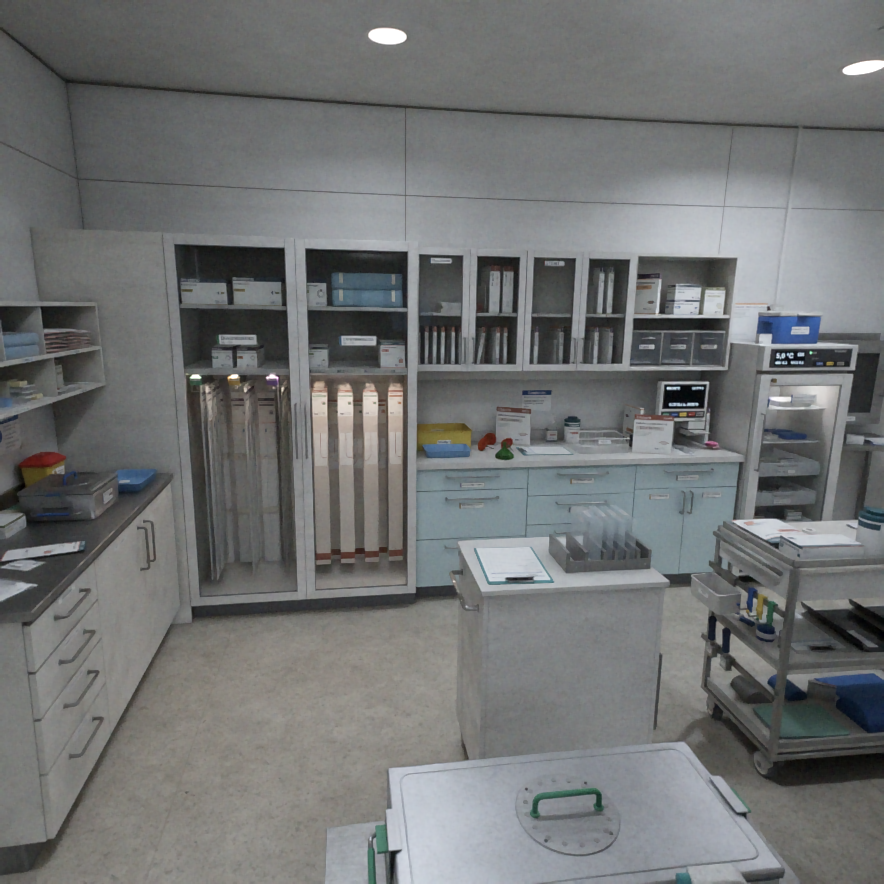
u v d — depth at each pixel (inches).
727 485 161.97
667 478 158.99
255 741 106.15
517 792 43.45
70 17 111.18
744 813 42.39
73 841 87.05
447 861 38.11
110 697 100.80
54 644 81.97
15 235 118.16
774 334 158.54
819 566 90.90
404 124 154.47
